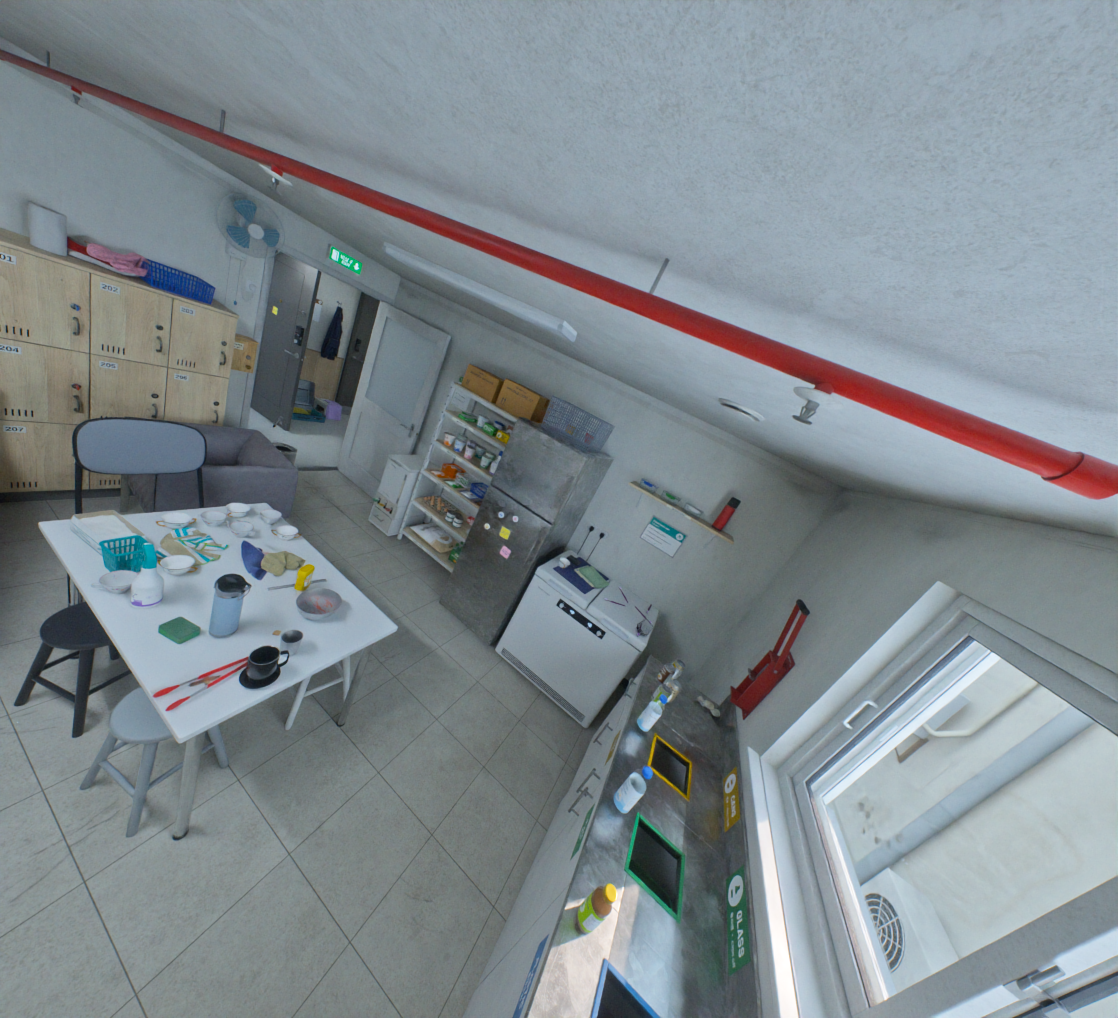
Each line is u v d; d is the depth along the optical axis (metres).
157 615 1.233
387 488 3.354
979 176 0.229
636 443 2.773
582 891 0.961
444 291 2.783
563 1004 0.769
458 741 2.035
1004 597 0.876
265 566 1.597
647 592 2.885
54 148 1.794
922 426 0.436
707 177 0.343
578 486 2.392
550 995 0.772
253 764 1.548
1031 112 0.189
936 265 0.310
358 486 4.044
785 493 2.391
